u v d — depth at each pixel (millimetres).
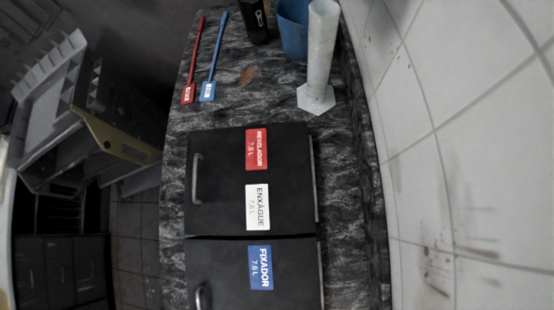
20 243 521
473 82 146
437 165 218
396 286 320
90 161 956
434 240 220
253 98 579
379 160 411
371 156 419
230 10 707
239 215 429
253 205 434
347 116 555
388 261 358
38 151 493
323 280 440
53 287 650
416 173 268
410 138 280
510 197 114
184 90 592
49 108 544
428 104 226
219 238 434
